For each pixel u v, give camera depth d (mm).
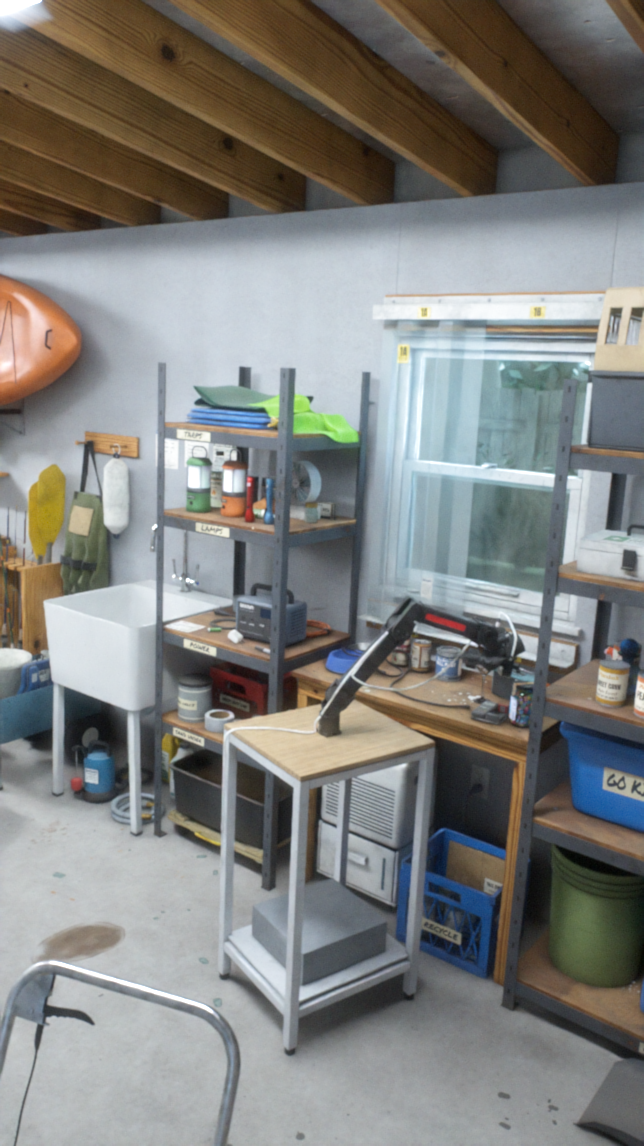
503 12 2124
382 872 3113
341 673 3078
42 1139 2171
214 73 2520
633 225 2657
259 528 3045
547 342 2911
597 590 2352
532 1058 2501
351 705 2800
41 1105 2269
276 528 2990
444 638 3135
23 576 4268
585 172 2622
